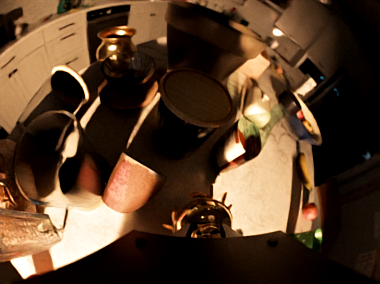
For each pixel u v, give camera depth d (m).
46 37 0.453
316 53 1.295
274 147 0.393
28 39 0.287
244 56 0.211
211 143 0.309
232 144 0.219
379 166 0.425
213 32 0.169
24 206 0.081
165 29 1.894
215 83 0.201
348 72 1.007
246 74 0.565
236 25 0.285
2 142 0.077
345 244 0.477
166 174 0.244
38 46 0.436
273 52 1.794
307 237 0.188
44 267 0.070
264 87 0.593
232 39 0.174
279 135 0.439
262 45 0.193
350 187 0.835
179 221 0.150
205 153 0.292
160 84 0.155
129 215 0.190
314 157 2.449
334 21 0.602
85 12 0.613
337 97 1.370
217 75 0.279
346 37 0.620
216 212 0.148
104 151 0.221
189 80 0.182
